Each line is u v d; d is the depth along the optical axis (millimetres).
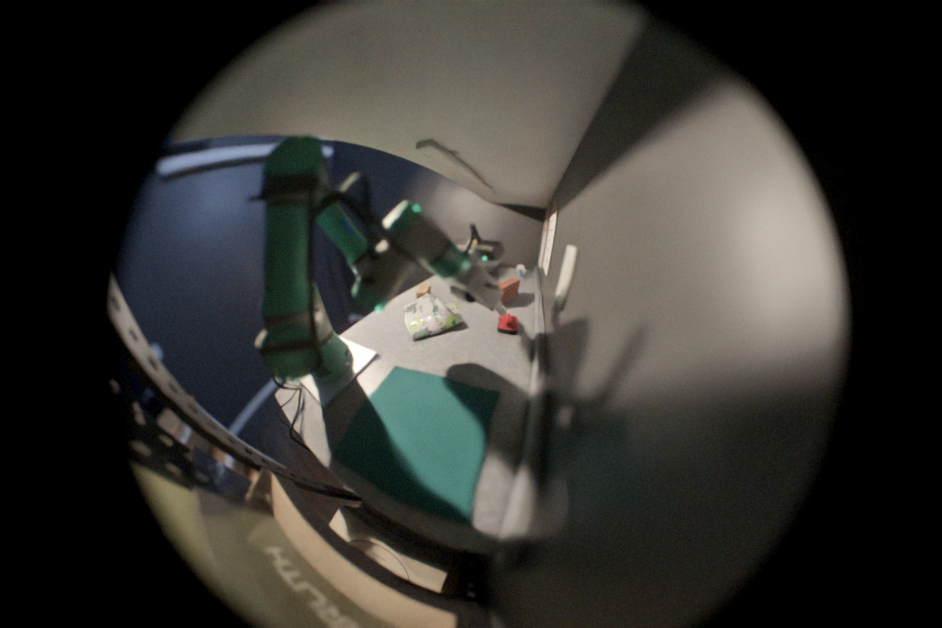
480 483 177
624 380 78
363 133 99
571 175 229
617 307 101
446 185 956
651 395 51
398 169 905
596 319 138
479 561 145
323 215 151
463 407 282
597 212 134
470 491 164
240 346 537
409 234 190
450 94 60
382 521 259
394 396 286
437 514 132
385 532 196
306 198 75
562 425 155
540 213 928
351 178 119
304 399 231
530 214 953
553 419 190
